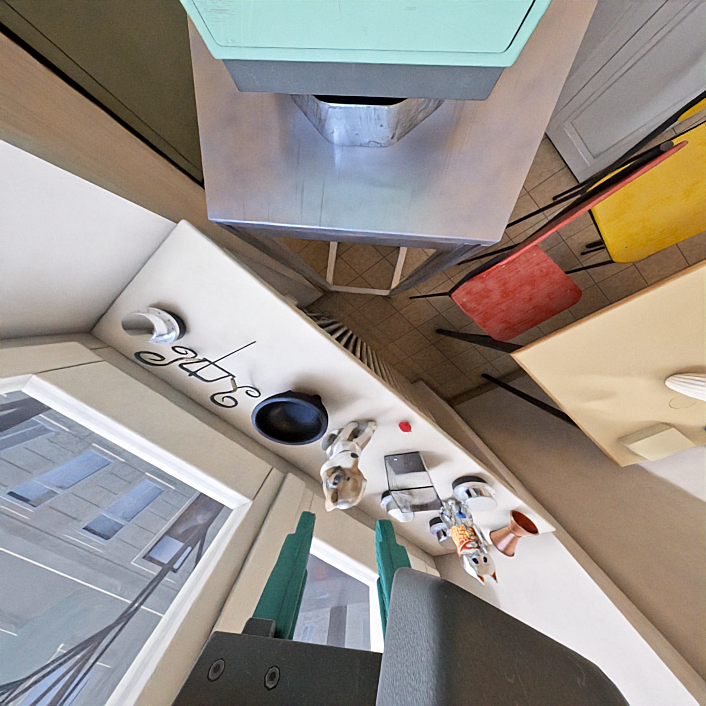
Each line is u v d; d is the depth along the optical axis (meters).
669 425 0.531
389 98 0.173
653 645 0.285
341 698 0.051
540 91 0.192
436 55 0.136
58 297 0.246
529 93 0.193
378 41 0.130
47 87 0.335
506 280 0.687
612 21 0.565
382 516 0.438
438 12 0.115
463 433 0.750
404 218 0.241
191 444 0.287
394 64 0.146
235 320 0.292
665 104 0.606
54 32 0.459
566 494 0.638
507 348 0.600
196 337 0.309
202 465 0.277
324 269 1.138
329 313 1.234
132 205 0.206
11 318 0.235
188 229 0.251
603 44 0.604
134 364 0.338
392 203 0.237
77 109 0.366
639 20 0.539
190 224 0.251
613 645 0.281
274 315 0.284
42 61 0.521
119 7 0.478
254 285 0.270
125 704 0.141
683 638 0.375
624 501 0.558
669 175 0.552
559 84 0.189
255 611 0.074
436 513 0.417
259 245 0.366
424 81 0.154
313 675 0.055
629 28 0.556
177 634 0.169
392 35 0.127
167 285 0.281
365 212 0.243
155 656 0.160
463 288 0.710
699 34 0.501
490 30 0.120
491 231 0.238
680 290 0.413
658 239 0.607
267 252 0.401
